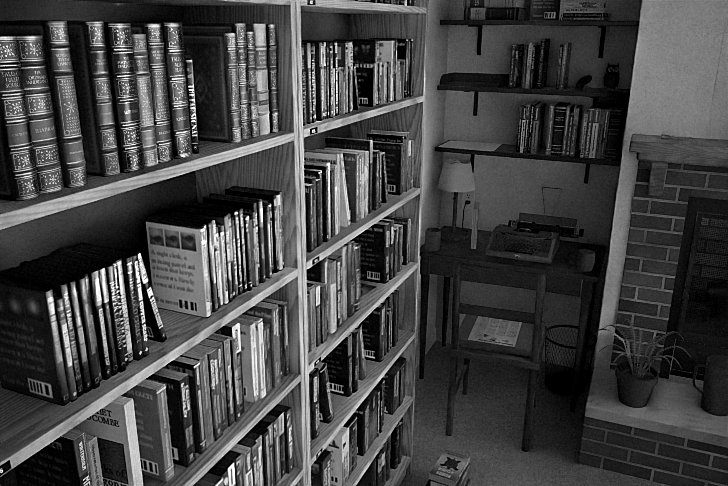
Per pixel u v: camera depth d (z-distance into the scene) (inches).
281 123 58.93
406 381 104.82
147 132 43.34
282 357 65.05
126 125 41.19
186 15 59.62
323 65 64.63
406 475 109.81
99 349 42.13
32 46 34.59
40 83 35.33
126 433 46.29
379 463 97.34
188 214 53.88
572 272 119.62
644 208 110.17
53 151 36.72
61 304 38.45
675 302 112.93
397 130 93.21
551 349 132.45
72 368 39.88
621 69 124.65
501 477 109.50
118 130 41.10
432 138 135.07
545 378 136.99
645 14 102.69
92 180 39.90
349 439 84.80
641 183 109.23
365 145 78.74
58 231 50.00
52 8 46.91
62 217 50.17
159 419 48.80
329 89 66.68
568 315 142.69
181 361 51.83
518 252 125.43
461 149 131.21
